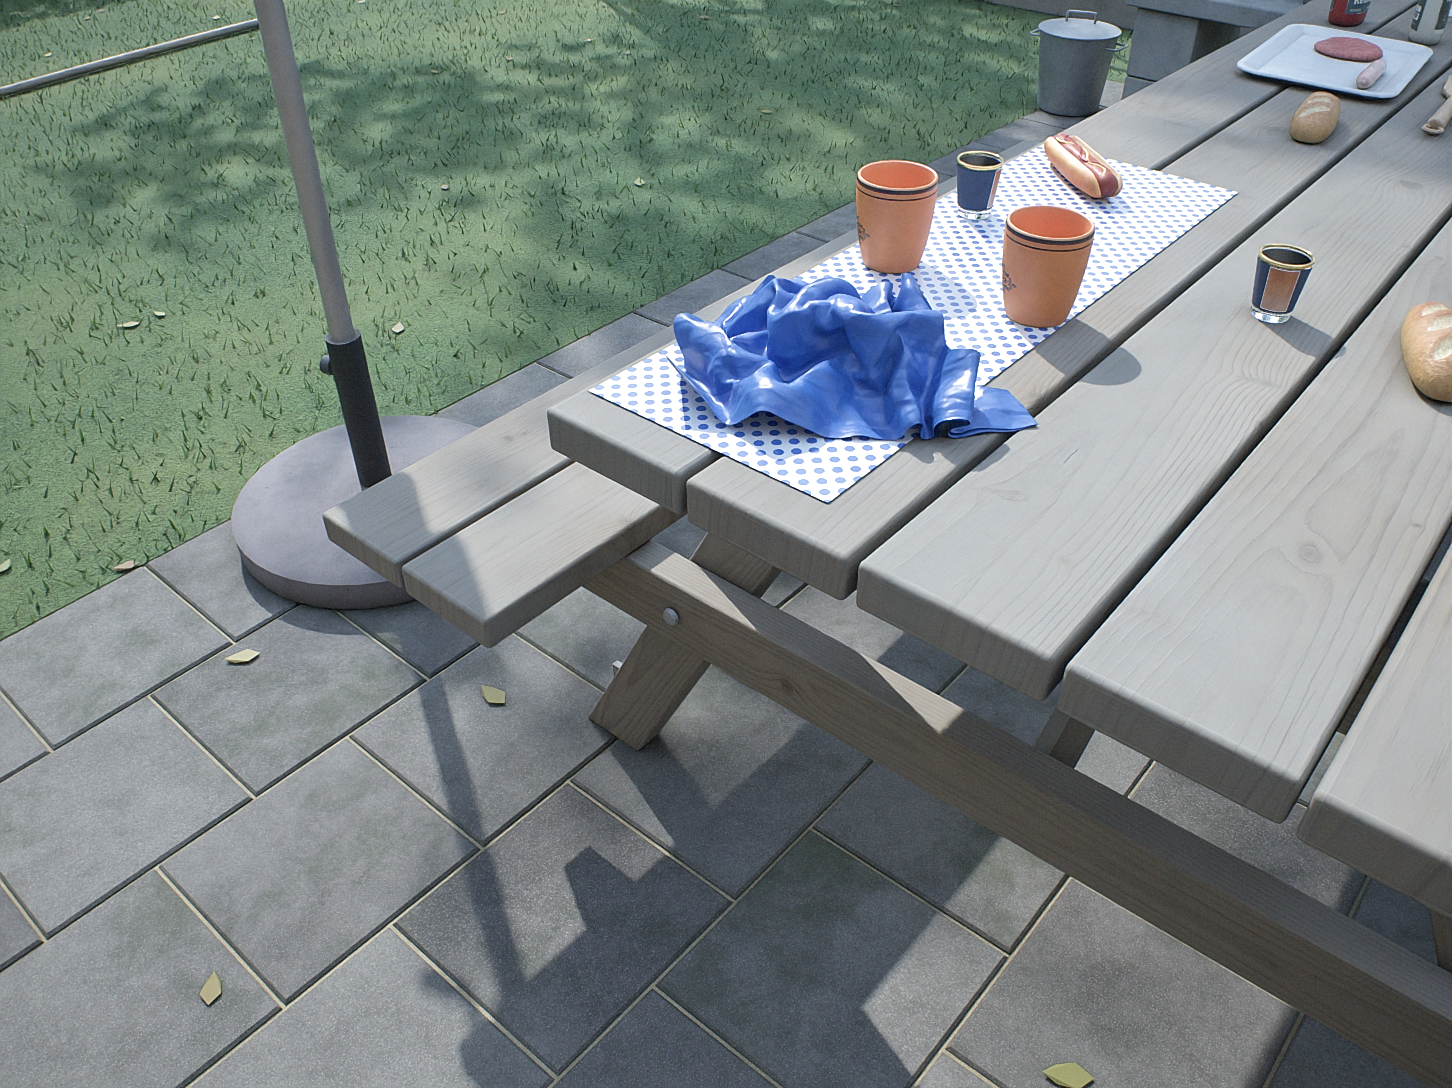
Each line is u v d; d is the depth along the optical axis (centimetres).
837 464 83.7
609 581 134.9
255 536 188.6
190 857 147.1
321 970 134.5
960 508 79.7
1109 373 94.1
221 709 167.9
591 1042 127.9
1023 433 87.1
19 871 145.0
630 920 139.9
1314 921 92.3
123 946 136.7
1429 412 89.2
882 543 78.8
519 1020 129.6
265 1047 126.8
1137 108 147.9
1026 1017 129.3
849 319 86.7
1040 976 133.3
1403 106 153.9
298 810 153.2
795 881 144.1
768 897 142.3
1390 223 118.8
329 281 173.9
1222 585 73.0
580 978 133.8
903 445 85.6
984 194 116.4
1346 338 102.7
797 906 141.2
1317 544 76.2
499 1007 130.9
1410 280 108.0
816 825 150.9
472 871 145.6
